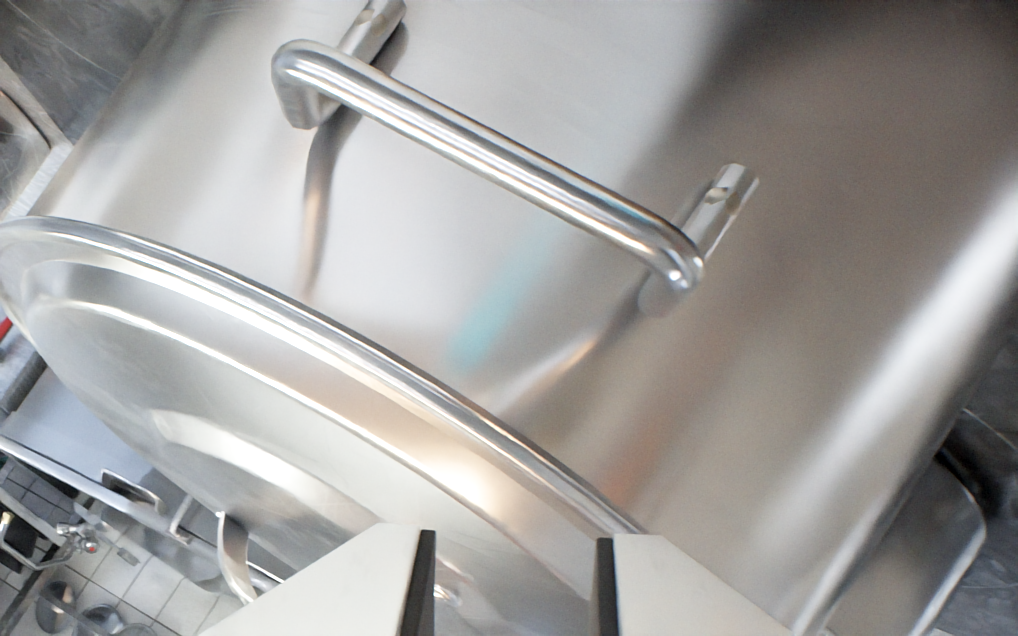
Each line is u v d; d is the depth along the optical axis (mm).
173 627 3700
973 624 753
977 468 599
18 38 826
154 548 2953
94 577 3937
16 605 3885
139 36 720
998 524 633
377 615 142
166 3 667
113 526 3070
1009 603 702
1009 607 706
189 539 2648
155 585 3800
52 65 832
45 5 757
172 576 3329
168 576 3468
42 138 965
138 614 3786
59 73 837
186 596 3723
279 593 149
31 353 3185
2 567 4161
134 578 3854
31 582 3893
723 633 132
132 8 694
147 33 710
